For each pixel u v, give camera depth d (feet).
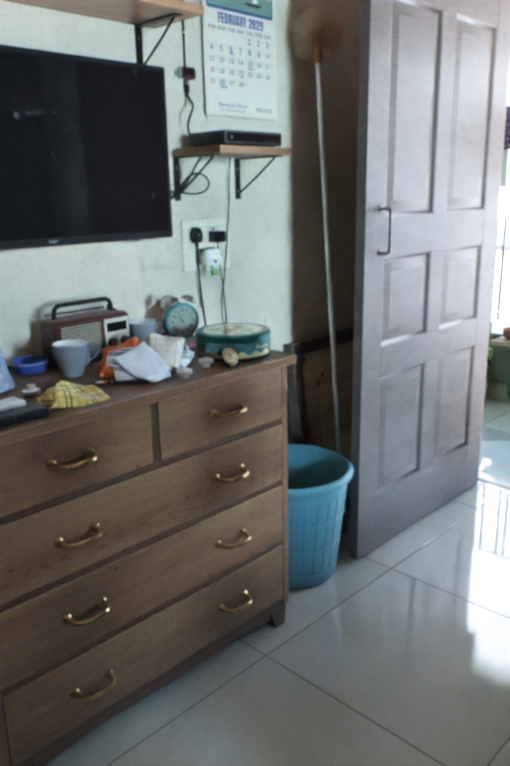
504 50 7.815
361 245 6.614
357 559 7.566
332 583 7.114
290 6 7.013
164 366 5.017
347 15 7.652
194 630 5.558
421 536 8.038
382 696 5.514
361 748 5.006
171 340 5.264
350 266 8.520
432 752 4.957
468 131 7.603
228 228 6.918
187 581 5.397
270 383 5.679
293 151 7.427
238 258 7.128
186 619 5.467
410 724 5.220
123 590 4.940
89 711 4.917
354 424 7.144
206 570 5.532
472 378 8.738
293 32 7.108
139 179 5.784
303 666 5.881
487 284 8.556
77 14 5.405
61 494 4.418
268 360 5.527
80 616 4.705
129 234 5.814
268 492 5.916
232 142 5.941
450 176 7.522
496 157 8.134
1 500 4.123
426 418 8.064
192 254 6.645
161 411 4.893
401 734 5.126
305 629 6.377
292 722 5.264
